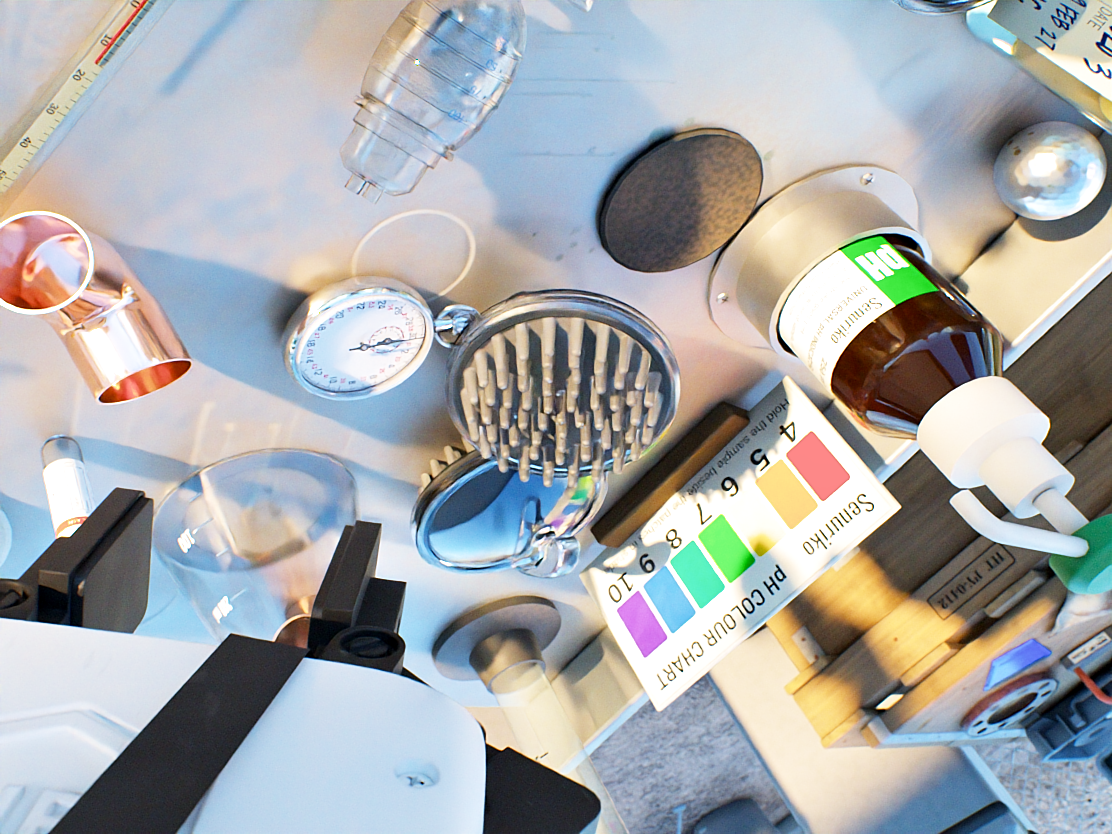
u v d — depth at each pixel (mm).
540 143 390
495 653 598
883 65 427
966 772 2323
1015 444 404
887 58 425
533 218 413
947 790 2321
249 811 130
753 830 3479
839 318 439
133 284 343
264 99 337
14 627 156
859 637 1941
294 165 358
